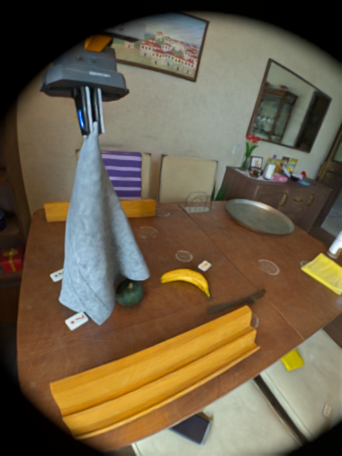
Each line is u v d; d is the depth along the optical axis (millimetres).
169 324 482
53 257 568
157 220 876
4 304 1111
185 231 851
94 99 247
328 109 2064
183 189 1408
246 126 1717
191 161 1342
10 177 885
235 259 763
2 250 1229
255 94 1566
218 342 431
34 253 561
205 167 1410
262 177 1781
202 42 1135
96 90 244
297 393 642
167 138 1458
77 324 421
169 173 1307
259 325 535
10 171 870
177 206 1037
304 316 594
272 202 1818
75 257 313
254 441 503
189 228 879
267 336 510
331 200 3078
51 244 609
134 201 814
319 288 725
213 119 1537
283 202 1904
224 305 560
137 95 1193
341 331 1548
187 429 494
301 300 651
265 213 1224
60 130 1099
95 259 318
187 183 1401
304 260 869
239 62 1344
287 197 1816
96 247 312
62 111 1045
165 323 481
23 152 1057
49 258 561
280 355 470
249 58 1354
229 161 1857
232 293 613
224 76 1365
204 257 731
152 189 1646
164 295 550
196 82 1308
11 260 1184
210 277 650
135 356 333
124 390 315
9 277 1187
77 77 212
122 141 1320
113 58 244
